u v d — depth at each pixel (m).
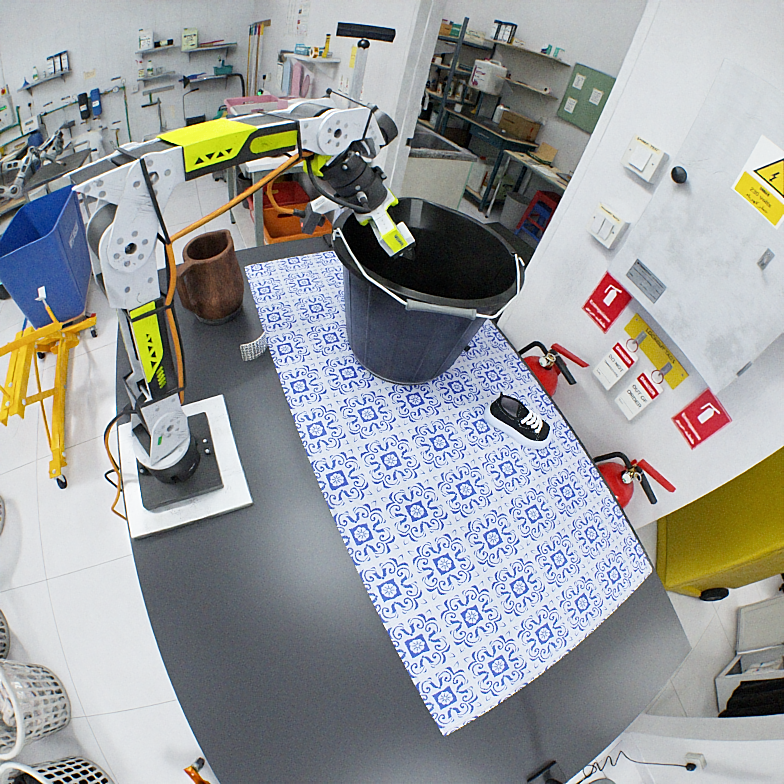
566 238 0.840
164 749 0.756
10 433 1.252
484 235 0.645
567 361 0.987
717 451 0.612
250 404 0.644
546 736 0.390
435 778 0.342
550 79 2.223
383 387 0.717
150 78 2.314
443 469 0.641
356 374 0.721
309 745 0.354
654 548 1.570
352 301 0.591
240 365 0.687
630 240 0.591
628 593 0.550
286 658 0.426
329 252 0.938
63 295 1.420
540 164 2.587
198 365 0.669
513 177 3.190
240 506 0.528
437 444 0.667
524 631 0.496
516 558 0.568
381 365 0.670
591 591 0.547
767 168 0.271
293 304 0.803
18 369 0.983
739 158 0.310
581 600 0.536
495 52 2.502
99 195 0.186
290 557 0.513
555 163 2.686
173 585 0.447
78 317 1.595
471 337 0.630
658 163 0.501
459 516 0.596
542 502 0.635
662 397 0.731
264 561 0.501
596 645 0.489
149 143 0.224
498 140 2.645
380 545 0.548
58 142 1.402
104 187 0.185
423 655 0.459
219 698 0.369
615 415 0.881
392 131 0.382
